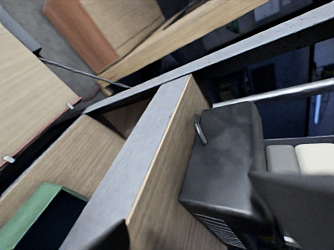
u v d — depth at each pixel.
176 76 0.214
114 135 0.449
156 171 0.117
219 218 0.117
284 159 0.154
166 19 2.645
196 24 0.773
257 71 4.344
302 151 0.150
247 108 0.162
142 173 0.112
